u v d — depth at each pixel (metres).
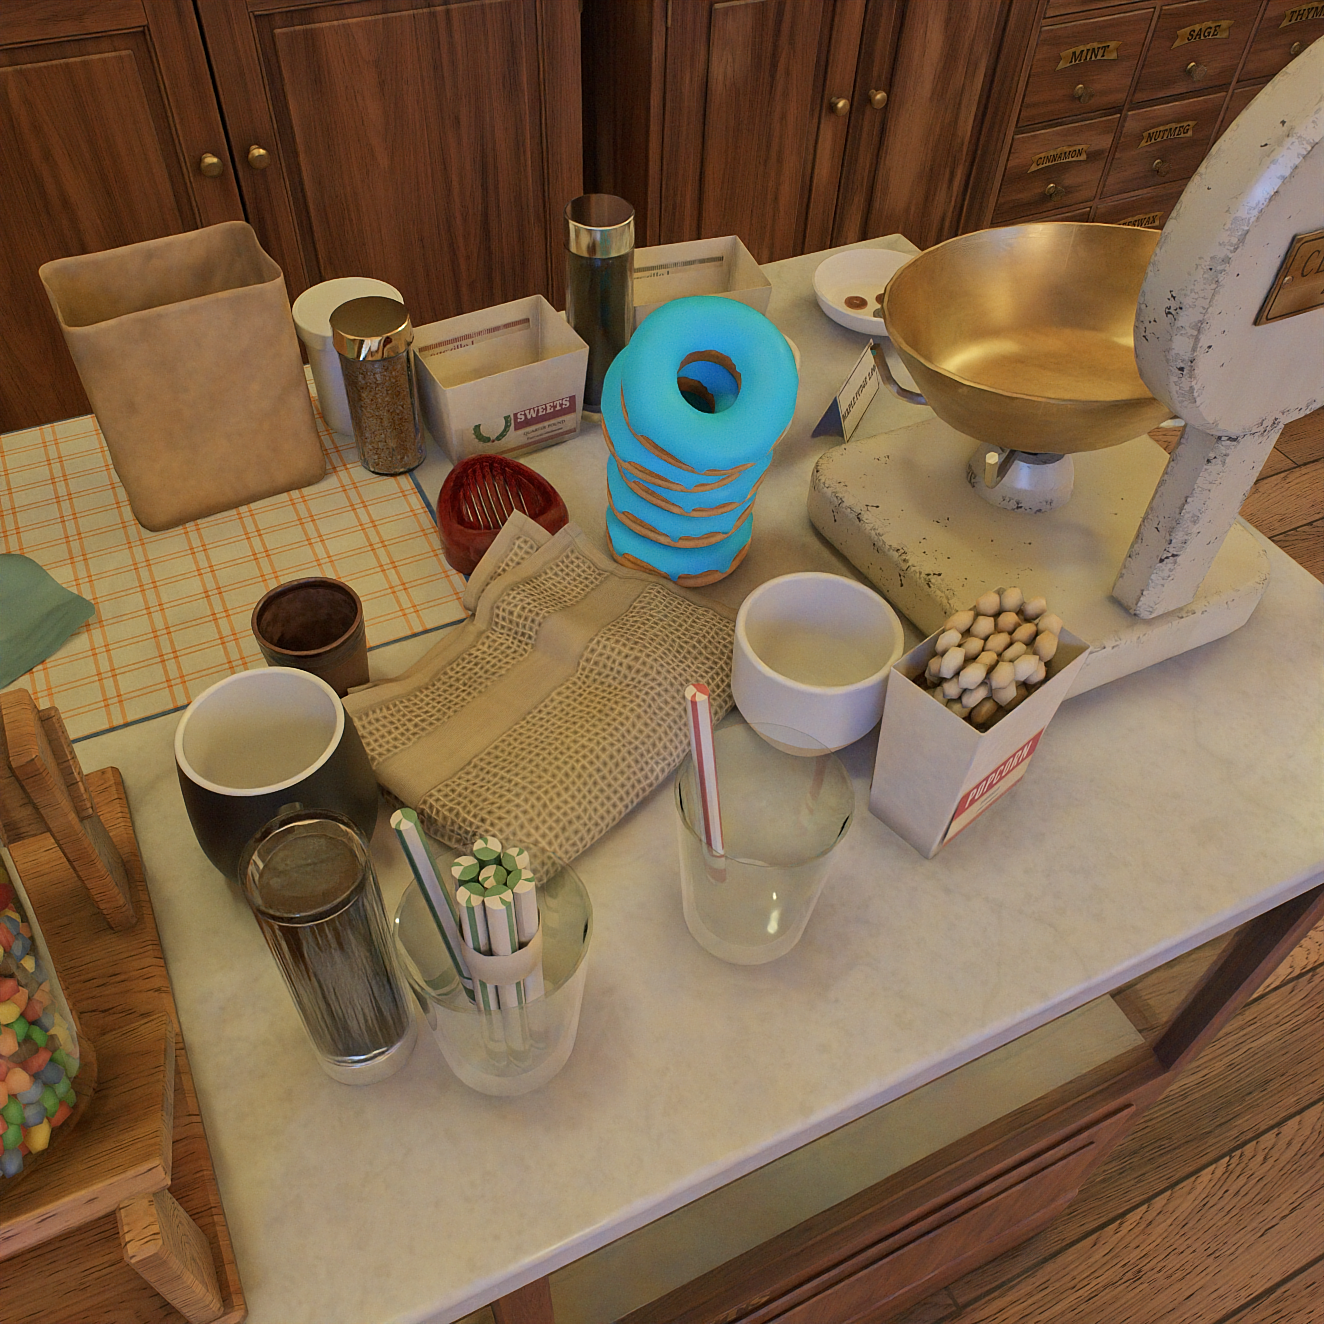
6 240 1.654
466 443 0.790
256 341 0.707
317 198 1.806
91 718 0.659
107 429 0.700
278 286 0.691
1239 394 0.526
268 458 0.767
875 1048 0.546
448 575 0.743
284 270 1.860
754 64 1.842
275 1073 0.529
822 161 2.022
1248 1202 1.380
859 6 1.850
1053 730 0.675
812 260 1.015
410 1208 0.493
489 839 0.436
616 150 1.975
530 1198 0.497
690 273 0.898
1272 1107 1.456
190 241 0.724
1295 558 2.129
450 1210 0.493
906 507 0.724
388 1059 0.517
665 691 0.644
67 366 1.815
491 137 1.861
